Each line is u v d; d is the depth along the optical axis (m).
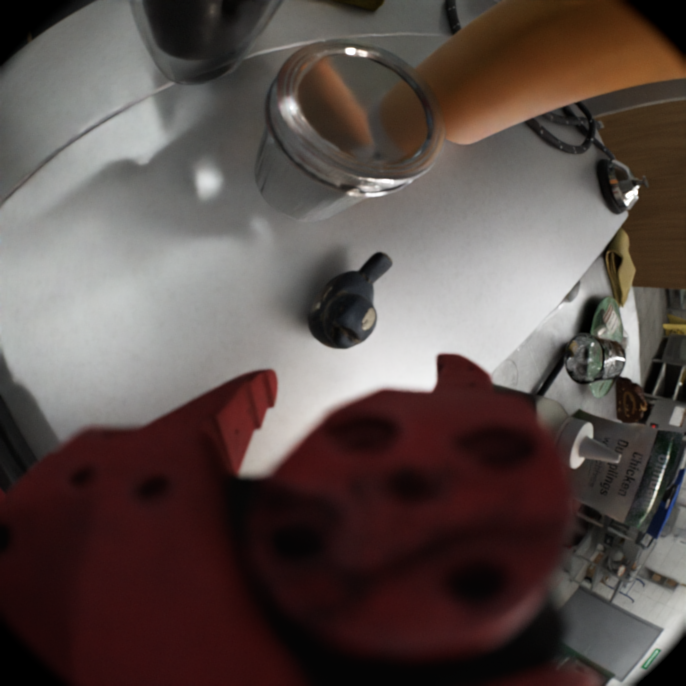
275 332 0.189
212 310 0.174
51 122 0.110
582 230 0.305
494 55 0.122
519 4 0.082
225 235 0.171
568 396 0.468
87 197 0.135
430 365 0.232
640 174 0.903
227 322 0.178
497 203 0.245
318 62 0.096
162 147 0.148
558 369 0.420
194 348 0.172
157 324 0.162
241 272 0.177
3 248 0.112
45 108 0.103
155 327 0.162
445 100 0.177
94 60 0.110
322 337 0.170
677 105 0.477
